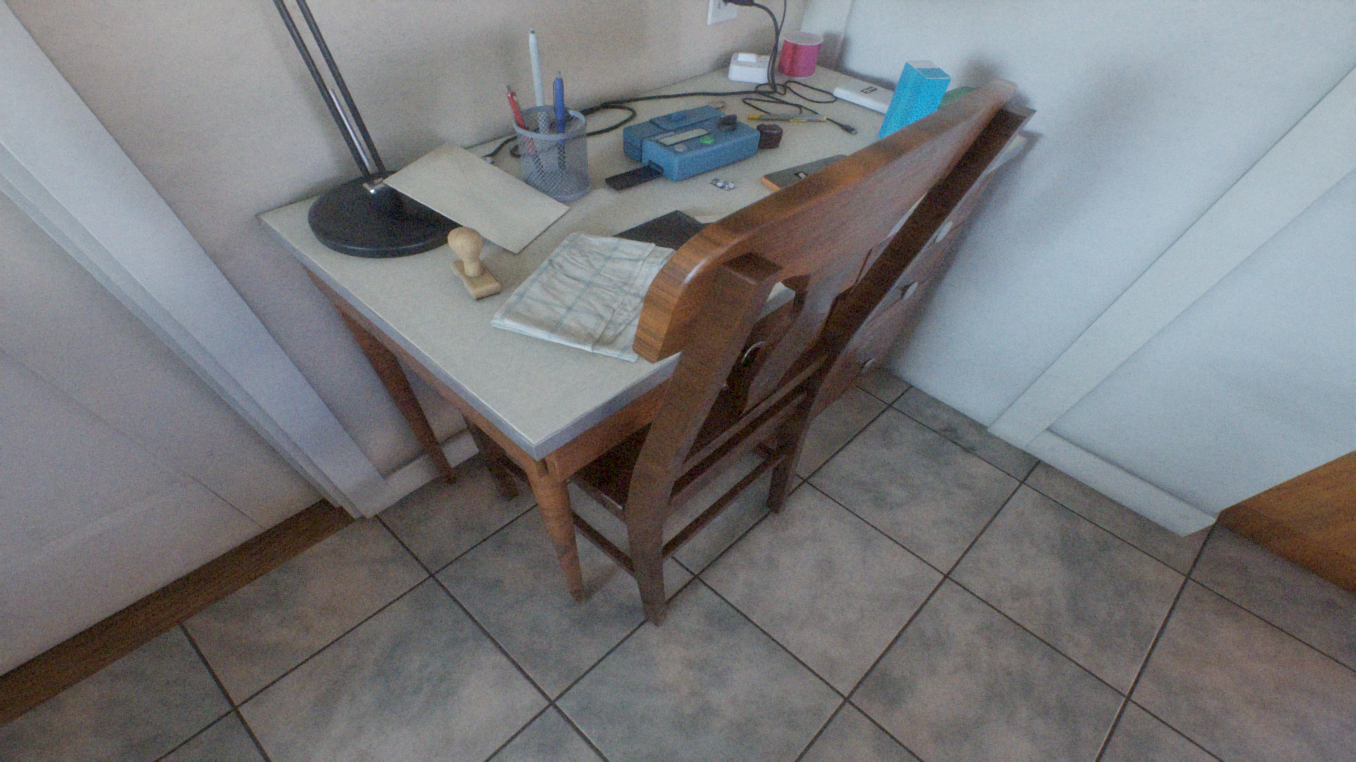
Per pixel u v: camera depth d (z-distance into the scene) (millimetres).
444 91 754
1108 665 1099
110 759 917
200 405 895
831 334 823
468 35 730
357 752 938
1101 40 884
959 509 1305
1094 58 901
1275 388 1015
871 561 1209
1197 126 873
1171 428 1172
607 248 675
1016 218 1115
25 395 744
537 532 1208
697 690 1027
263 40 597
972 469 1380
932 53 1040
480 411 546
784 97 1003
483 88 787
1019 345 1273
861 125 949
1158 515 1296
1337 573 1220
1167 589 1208
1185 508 1245
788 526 1252
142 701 969
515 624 1083
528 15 765
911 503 1308
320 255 650
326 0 612
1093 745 1009
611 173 803
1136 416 1203
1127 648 1122
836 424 1446
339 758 931
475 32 733
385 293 615
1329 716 1066
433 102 753
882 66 1108
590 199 757
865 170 367
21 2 480
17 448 778
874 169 370
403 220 669
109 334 749
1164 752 1010
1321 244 868
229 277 721
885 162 374
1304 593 1222
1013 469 1386
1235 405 1072
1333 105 770
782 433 1058
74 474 849
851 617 1129
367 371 968
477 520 1217
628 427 639
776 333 580
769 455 1144
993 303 1253
